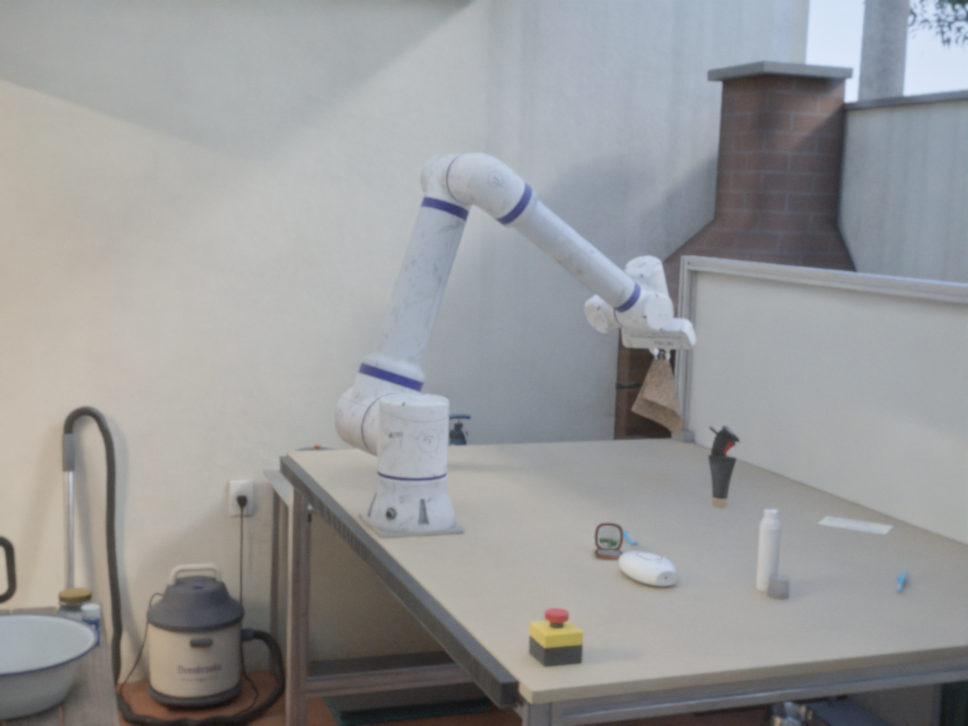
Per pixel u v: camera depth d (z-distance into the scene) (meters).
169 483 4.293
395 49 4.350
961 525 2.947
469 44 4.431
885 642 2.242
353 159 4.352
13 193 4.018
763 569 2.514
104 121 4.078
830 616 2.376
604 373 4.761
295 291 4.347
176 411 4.270
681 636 2.236
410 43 4.364
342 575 4.532
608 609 2.372
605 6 4.574
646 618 2.327
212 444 4.323
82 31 4.022
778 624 2.320
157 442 4.263
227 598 4.166
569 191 4.621
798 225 4.334
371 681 3.854
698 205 4.796
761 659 2.135
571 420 4.742
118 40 4.060
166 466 4.283
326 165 4.325
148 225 4.163
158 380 4.238
